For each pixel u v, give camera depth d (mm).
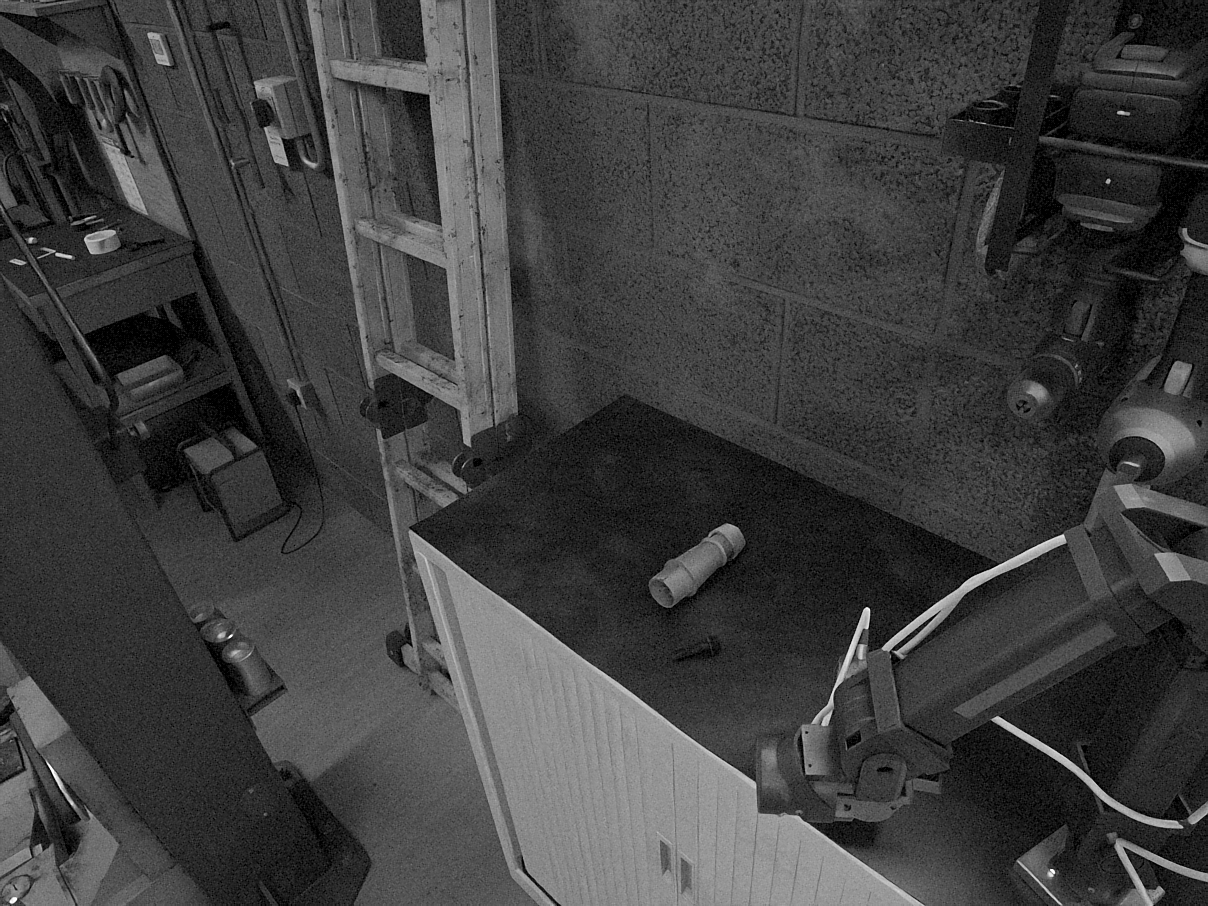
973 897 724
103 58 2487
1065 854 699
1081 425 913
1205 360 673
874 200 959
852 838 776
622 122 1174
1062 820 774
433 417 2104
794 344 1150
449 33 1184
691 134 1099
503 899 1800
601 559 1109
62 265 2628
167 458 2996
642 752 1022
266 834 1665
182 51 2106
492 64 1257
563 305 1484
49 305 2488
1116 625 481
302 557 2757
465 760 2090
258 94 1760
